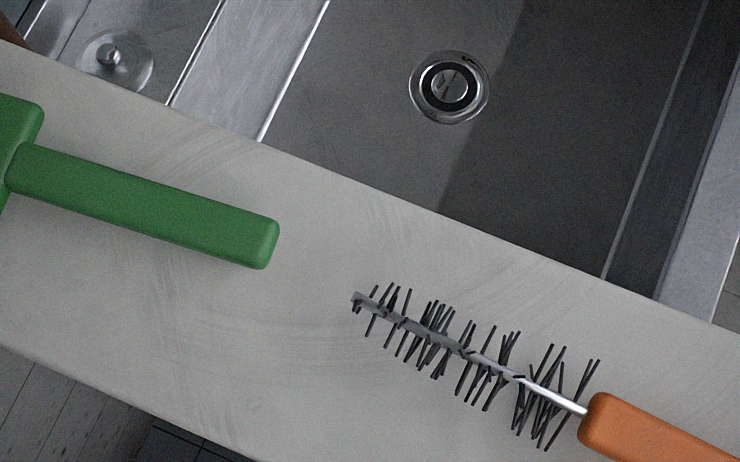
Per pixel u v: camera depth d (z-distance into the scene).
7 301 0.517
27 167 0.507
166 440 1.618
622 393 0.496
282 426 0.495
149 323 0.512
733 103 0.809
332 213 0.528
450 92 1.075
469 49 1.093
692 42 1.087
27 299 0.517
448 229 0.524
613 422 0.460
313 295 0.515
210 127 0.544
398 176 1.051
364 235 0.524
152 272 0.520
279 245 0.523
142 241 0.525
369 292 0.514
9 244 0.527
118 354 0.508
